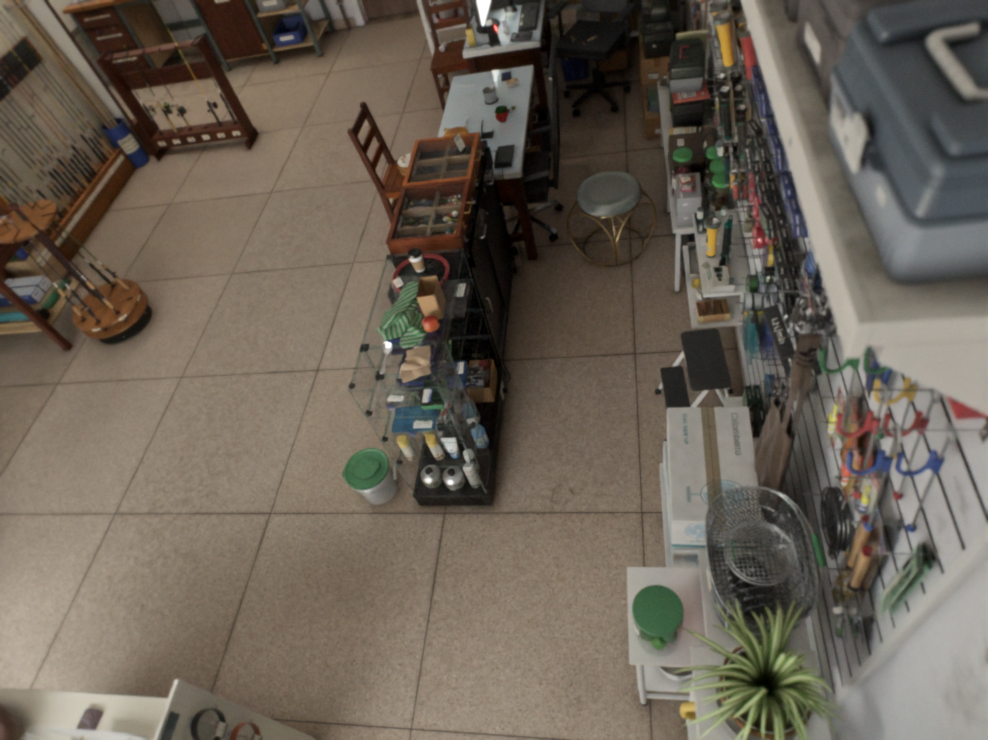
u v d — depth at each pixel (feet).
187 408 13.766
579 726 8.707
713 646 5.069
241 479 12.338
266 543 11.375
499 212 12.922
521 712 8.948
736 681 5.082
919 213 2.143
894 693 5.054
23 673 10.756
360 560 10.825
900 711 4.948
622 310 13.080
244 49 23.227
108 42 23.477
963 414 2.876
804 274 5.986
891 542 4.791
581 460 11.170
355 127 13.789
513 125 13.449
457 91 14.762
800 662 4.783
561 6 16.552
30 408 14.729
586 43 16.386
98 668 10.553
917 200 2.133
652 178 15.441
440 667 9.523
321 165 18.688
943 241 2.208
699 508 7.050
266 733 7.987
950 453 3.806
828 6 2.940
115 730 7.423
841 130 2.765
